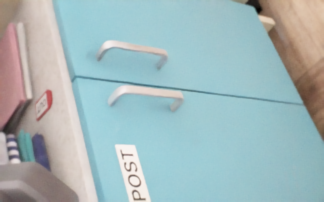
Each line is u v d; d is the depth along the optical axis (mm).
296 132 913
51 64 750
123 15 846
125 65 772
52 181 192
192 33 926
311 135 933
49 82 750
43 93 766
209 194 702
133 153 672
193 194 686
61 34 755
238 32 1019
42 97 761
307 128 940
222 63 919
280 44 1158
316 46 1074
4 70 849
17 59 812
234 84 899
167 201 655
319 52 1066
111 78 738
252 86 926
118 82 746
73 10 785
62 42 749
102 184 616
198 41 921
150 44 838
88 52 745
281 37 1156
